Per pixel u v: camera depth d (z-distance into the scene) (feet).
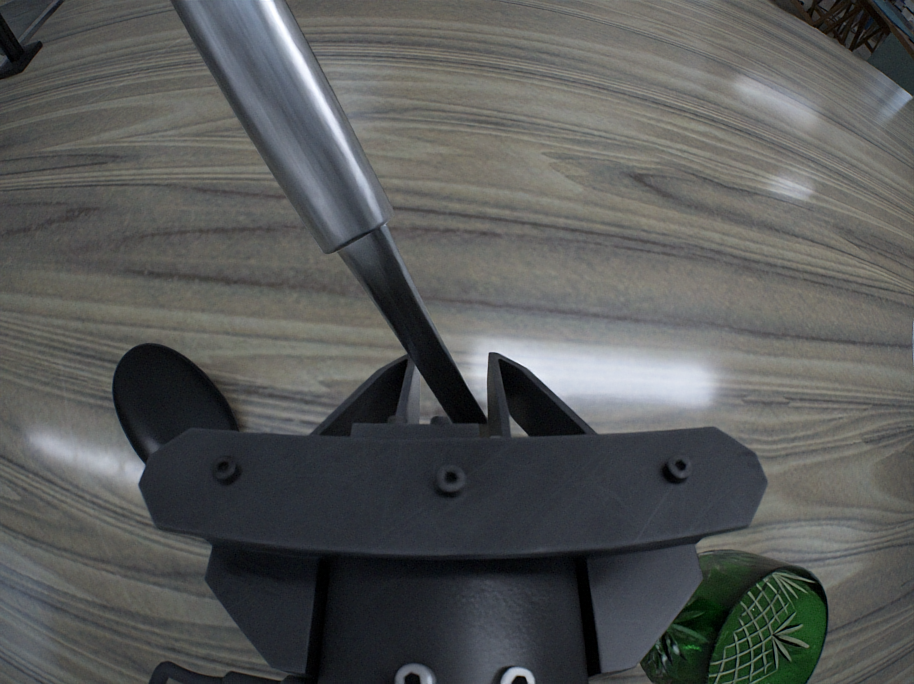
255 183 0.997
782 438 0.915
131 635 0.638
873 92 1.720
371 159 1.046
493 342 0.923
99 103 1.065
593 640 0.246
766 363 0.976
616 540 0.192
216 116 1.062
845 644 0.734
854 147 1.406
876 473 0.907
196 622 0.675
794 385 0.966
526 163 1.086
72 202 0.939
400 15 1.270
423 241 0.983
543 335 0.939
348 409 0.390
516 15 1.329
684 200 1.111
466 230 1.003
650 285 1.007
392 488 0.217
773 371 0.972
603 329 0.957
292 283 0.923
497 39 1.262
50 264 0.875
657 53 1.355
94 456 0.751
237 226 0.955
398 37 1.224
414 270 0.958
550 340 0.937
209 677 0.246
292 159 0.325
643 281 1.009
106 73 1.116
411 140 1.077
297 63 0.296
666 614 0.246
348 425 0.400
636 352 0.948
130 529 0.716
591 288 0.987
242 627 0.240
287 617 0.250
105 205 0.944
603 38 1.339
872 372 1.015
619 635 0.239
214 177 0.994
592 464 0.225
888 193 1.347
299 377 0.861
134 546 0.706
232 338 0.871
